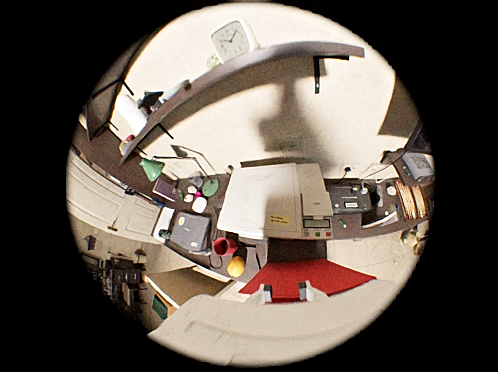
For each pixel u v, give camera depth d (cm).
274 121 39.0
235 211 40.5
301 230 29.2
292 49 7.8
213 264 45.2
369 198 43.0
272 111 35.4
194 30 10.0
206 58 19.7
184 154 65.7
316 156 51.3
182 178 101.8
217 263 45.0
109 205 71.9
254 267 39.6
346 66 14.2
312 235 28.8
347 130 33.7
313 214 30.1
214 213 62.0
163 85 25.9
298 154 52.7
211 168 77.3
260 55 9.4
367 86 15.9
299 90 26.6
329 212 28.5
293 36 11.9
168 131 48.1
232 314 5.3
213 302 6.7
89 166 44.1
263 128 42.8
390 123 20.9
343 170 54.5
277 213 34.6
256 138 48.2
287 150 50.7
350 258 68.5
